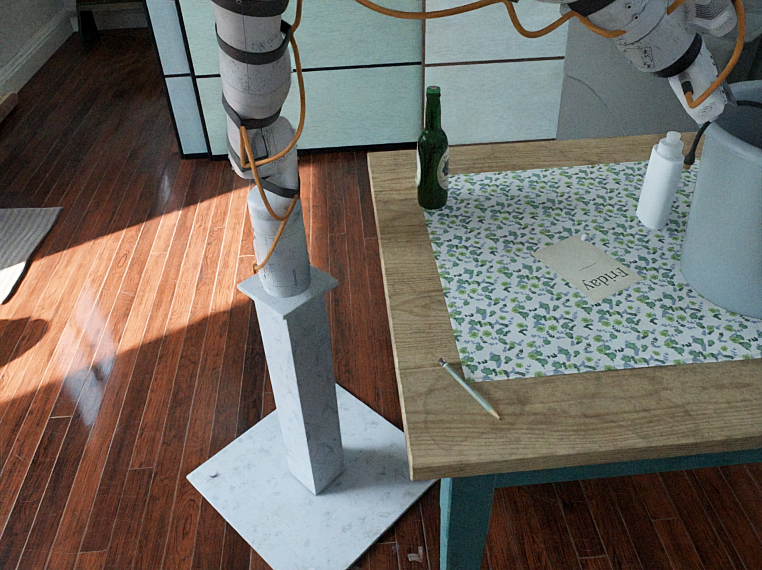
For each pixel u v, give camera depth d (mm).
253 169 882
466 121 2874
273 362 1328
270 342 1288
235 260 2337
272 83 800
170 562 1443
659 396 820
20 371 1927
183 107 2786
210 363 1931
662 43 654
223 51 752
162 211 2616
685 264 978
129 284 2245
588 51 1758
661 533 1461
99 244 2444
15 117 3409
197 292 2199
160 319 2095
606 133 1849
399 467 1609
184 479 1614
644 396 821
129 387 1864
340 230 2468
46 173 2904
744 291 894
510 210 1171
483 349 895
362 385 1844
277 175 1083
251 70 764
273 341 1275
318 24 2583
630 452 768
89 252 2405
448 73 2726
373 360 1921
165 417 1773
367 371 1886
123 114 3391
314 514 1513
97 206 2663
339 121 2856
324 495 1553
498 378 852
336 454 1540
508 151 1352
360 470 1605
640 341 897
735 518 1484
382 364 1907
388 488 1563
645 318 933
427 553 1444
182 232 2491
